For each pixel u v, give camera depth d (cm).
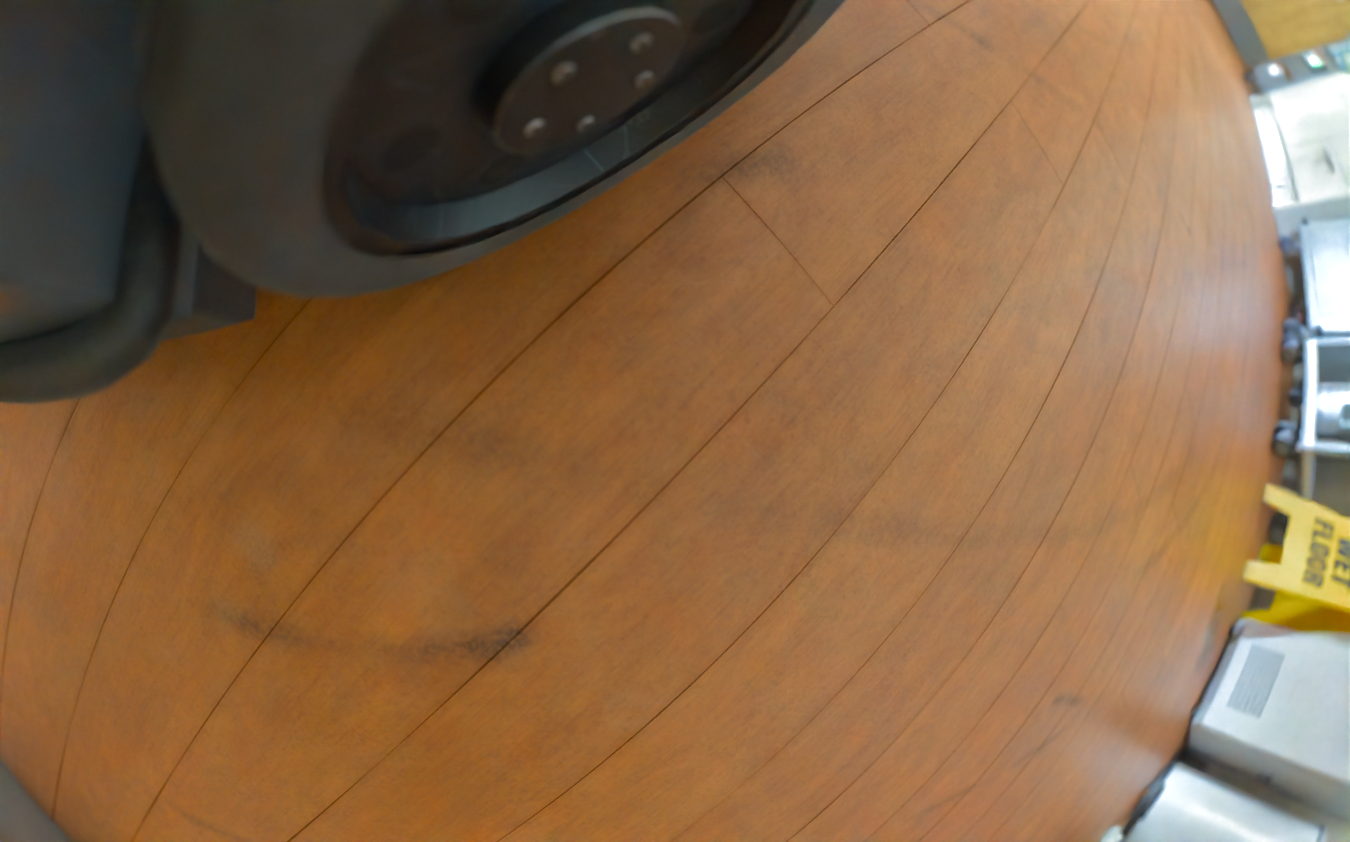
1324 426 49.8
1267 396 56.0
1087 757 33.4
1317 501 58.1
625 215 18.7
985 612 24.8
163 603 13.7
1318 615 35.1
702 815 20.5
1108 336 27.9
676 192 19.2
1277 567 47.0
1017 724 27.3
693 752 20.2
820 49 20.8
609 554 18.9
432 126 8.4
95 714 11.4
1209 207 40.0
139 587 13.3
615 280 18.7
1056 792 32.1
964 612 24.2
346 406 16.3
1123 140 30.3
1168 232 32.9
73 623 11.5
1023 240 24.8
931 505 23.0
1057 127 26.5
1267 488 57.5
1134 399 29.5
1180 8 55.6
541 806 18.4
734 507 20.2
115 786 11.0
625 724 19.3
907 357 22.2
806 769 22.0
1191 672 46.2
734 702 20.6
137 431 13.5
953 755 25.4
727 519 20.1
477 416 17.6
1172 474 33.3
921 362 22.5
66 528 11.8
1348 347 40.2
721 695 20.4
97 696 11.6
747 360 20.1
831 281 21.0
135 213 5.8
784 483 20.7
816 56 20.7
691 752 20.2
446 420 17.3
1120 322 28.6
